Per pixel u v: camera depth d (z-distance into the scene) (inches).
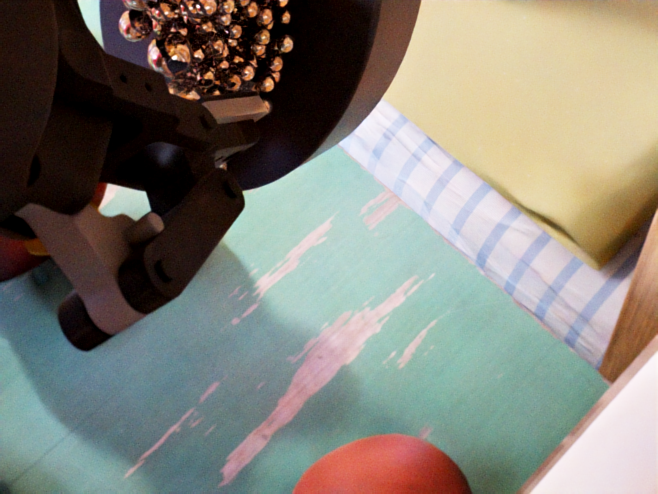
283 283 25.67
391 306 25.34
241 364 24.71
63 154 10.32
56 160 10.19
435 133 43.67
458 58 45.42
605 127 43.63
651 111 43.99
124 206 26.74
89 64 10.77
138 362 24.78
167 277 10.43
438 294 25.47
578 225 41.46
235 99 13.67
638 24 46.04
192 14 13.46
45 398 24.40
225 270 25.86
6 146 9.10
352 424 24.00
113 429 24.03
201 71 14.32
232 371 24.64
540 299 41.04
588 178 42.54
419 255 25.97
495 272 42.01
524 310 25.27
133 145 11.95
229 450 23.76
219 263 25.95
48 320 25.31
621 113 43.93
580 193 42.20
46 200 10.11
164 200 12.36
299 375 24.57
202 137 12.45
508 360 24.66
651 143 43.23
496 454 23.63
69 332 10.55
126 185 12.60
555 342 24.85
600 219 41.61
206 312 25.34
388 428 23.95
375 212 26.54
